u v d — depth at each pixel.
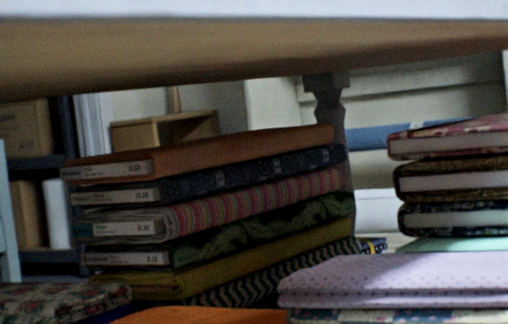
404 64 3.871
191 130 4.376
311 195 1.783
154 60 0.871
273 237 1.667
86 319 1.303
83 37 0.541
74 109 4.188
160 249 1.465
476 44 1.476
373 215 3.632
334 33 0.781
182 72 1.236
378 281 1.008
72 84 1.199
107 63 0.829
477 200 1.213
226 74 1.537
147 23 0.503
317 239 1.775
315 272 1.076
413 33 0.926
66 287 1.367
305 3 0.584
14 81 0.946
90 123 4.140
